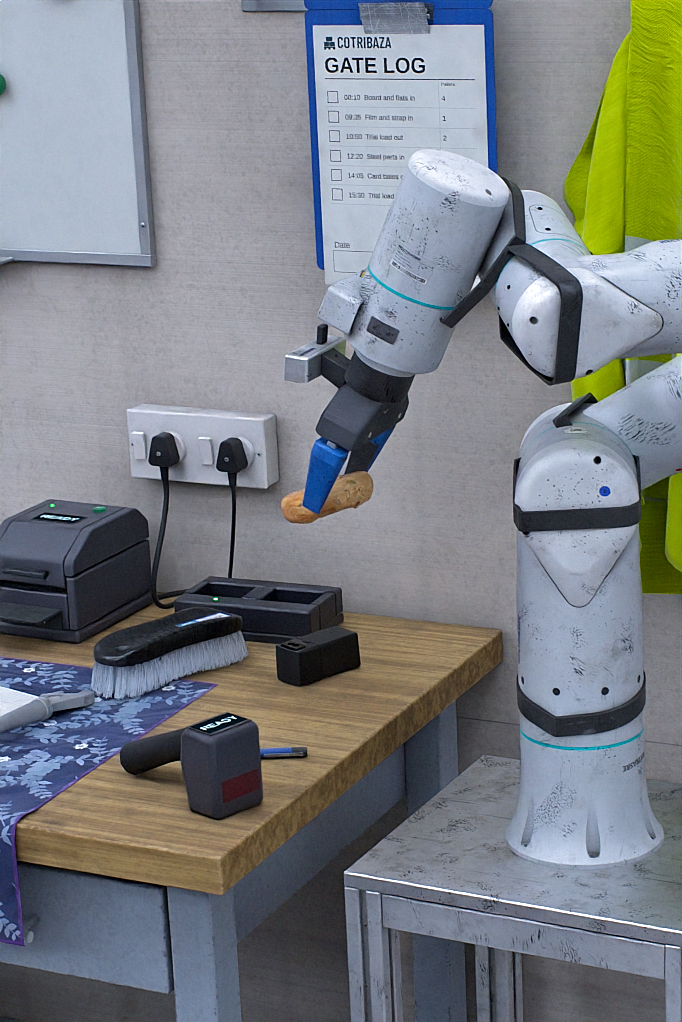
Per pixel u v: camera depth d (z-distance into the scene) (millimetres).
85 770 2553
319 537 3017
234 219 2950
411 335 2276
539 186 2766
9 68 3019
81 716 2705
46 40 2985
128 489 3123
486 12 2686
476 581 2938
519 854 2451
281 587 2977
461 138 2739
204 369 3025
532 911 2345
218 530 3080
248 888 2605
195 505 3085
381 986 2452
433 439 2912
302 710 2695
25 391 3152
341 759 2554
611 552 2331
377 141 2785
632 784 2429
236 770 2412
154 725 2668
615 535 2324
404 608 2992
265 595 2951
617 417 2412
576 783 2409
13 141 3045
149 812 2440
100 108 2977
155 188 2986
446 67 2724
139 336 3054
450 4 2702
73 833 2399
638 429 2400
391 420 2377
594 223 2642
